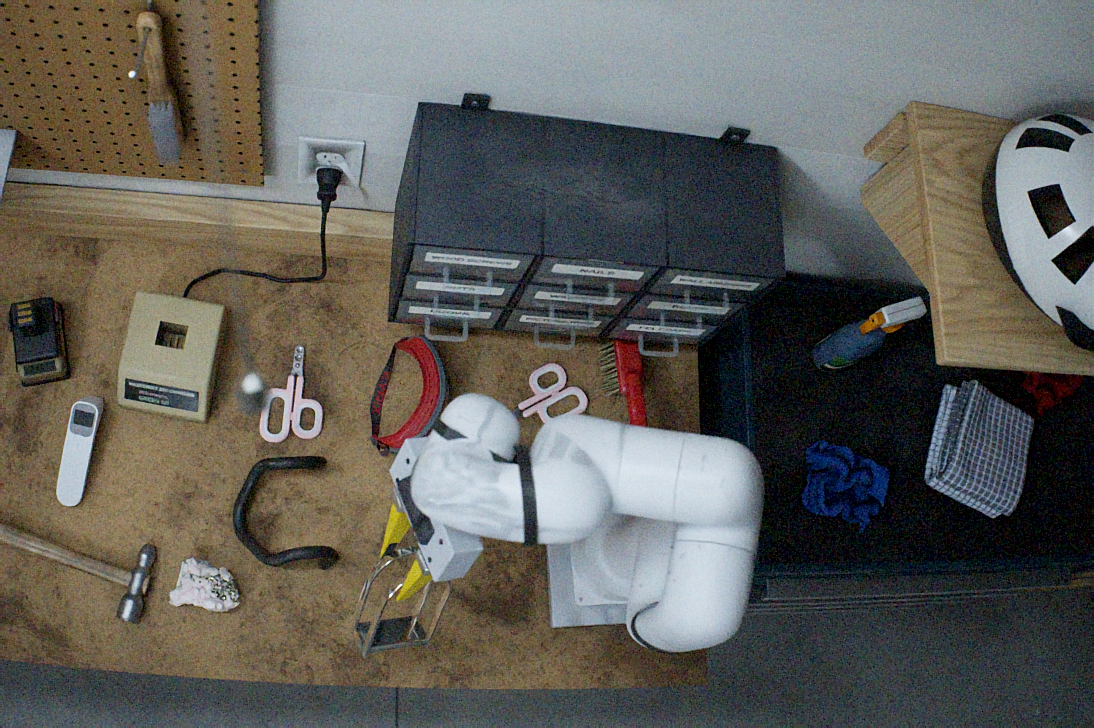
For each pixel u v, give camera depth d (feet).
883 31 3.275
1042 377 5.459
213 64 3.221
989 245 3.583
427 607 4.372
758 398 4.993
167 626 4.023
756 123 3.875
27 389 4.127
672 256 3.759
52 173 4.058
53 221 4.207
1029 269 3.415
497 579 4.496
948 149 3.662
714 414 5.365
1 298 4.201
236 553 4.204
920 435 5.192
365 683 4.196
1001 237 3.498
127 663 3.925
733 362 5.175
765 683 7.713
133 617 3.912
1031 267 3.405
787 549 4.802
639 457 2.939
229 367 4.432
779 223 3.933
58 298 4.283
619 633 4.573
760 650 7.783
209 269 4.532
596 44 3.359
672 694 7.490
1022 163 3.429
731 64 3.482
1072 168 3.318
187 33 3.039
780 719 7.656
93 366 4.248
